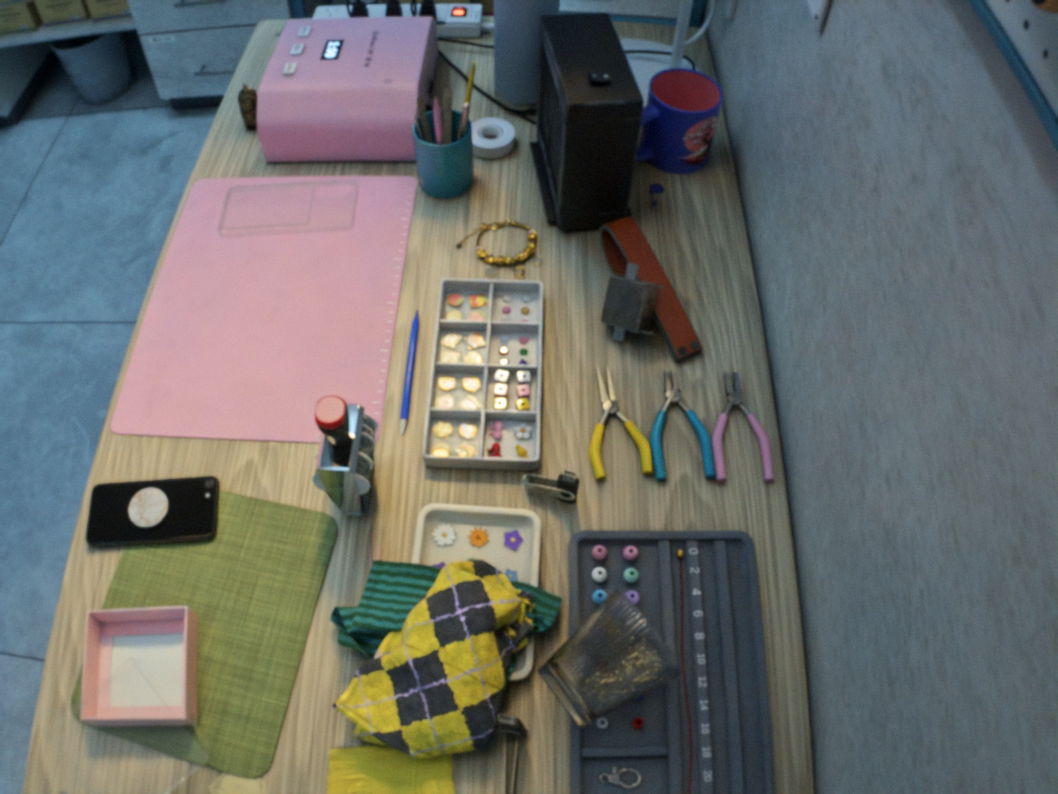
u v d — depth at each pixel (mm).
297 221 947
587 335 873
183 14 1873
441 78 1096
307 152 985
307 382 831
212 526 737
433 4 1100
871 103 586
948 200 470
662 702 673
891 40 538
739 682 682
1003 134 398
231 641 689
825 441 695
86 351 1756
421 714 625
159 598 706
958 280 461
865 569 591
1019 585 380
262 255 919
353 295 891
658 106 935
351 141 971
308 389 827
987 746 389
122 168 2074
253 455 788
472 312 877
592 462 786
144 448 788
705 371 854
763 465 791
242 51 1990
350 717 626
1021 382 390
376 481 778
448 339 858
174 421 803
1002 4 352
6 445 1623
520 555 741
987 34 402
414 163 1003
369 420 720
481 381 836
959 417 459
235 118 1050
